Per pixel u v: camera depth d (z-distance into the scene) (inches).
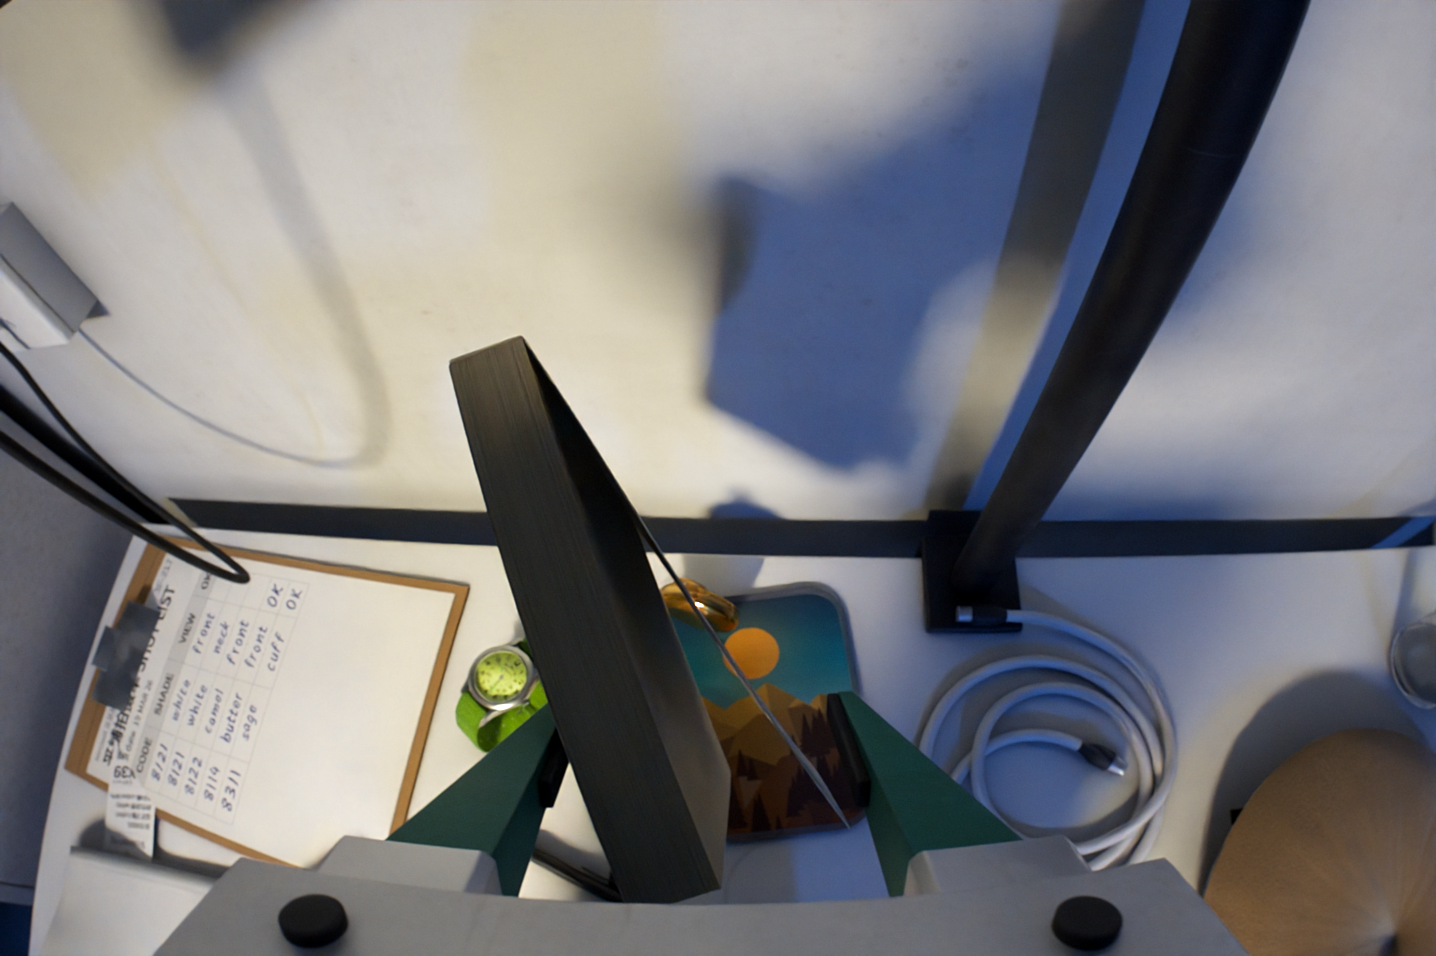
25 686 16.70
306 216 11.07
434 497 20.50
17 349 12.46
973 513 18.92
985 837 3.09
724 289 12.29
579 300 12.77
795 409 15.31
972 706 15.65
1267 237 9.63
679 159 9.93
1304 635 15.19
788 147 9.60
